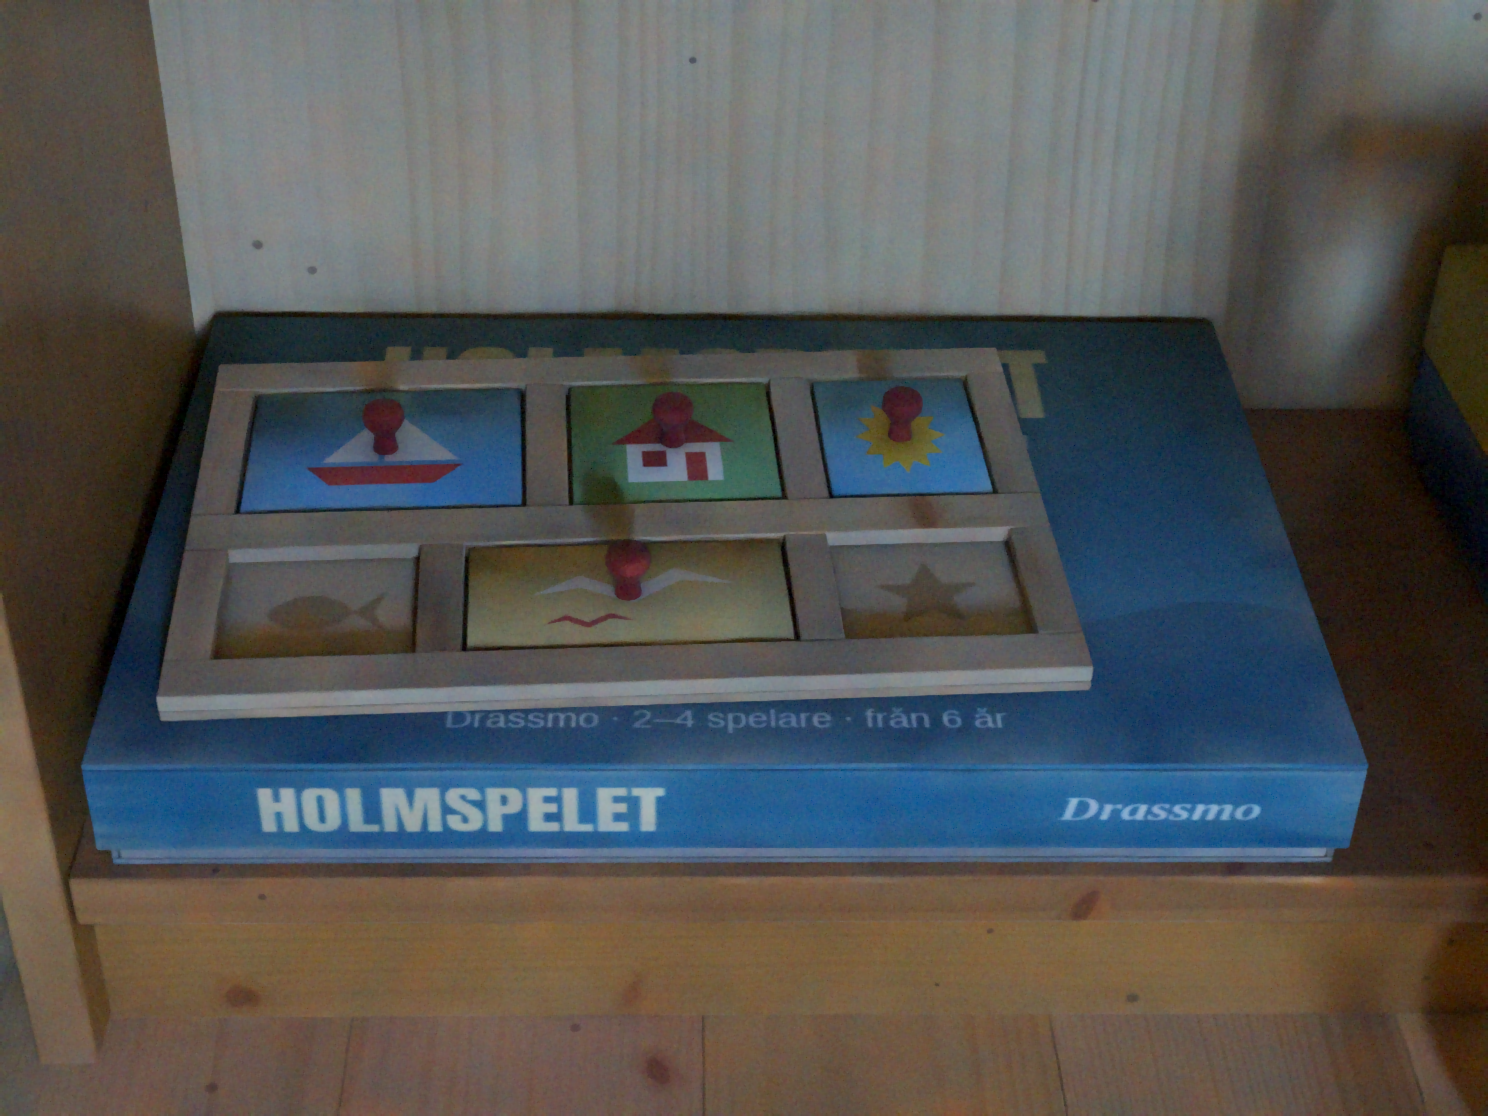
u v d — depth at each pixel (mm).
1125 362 905
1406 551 886
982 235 913
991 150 891
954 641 750
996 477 824
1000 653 746
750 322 923
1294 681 754
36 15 698
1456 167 900
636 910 747
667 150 888
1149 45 867
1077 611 780
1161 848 746
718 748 722
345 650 749
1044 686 745
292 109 874
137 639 758
